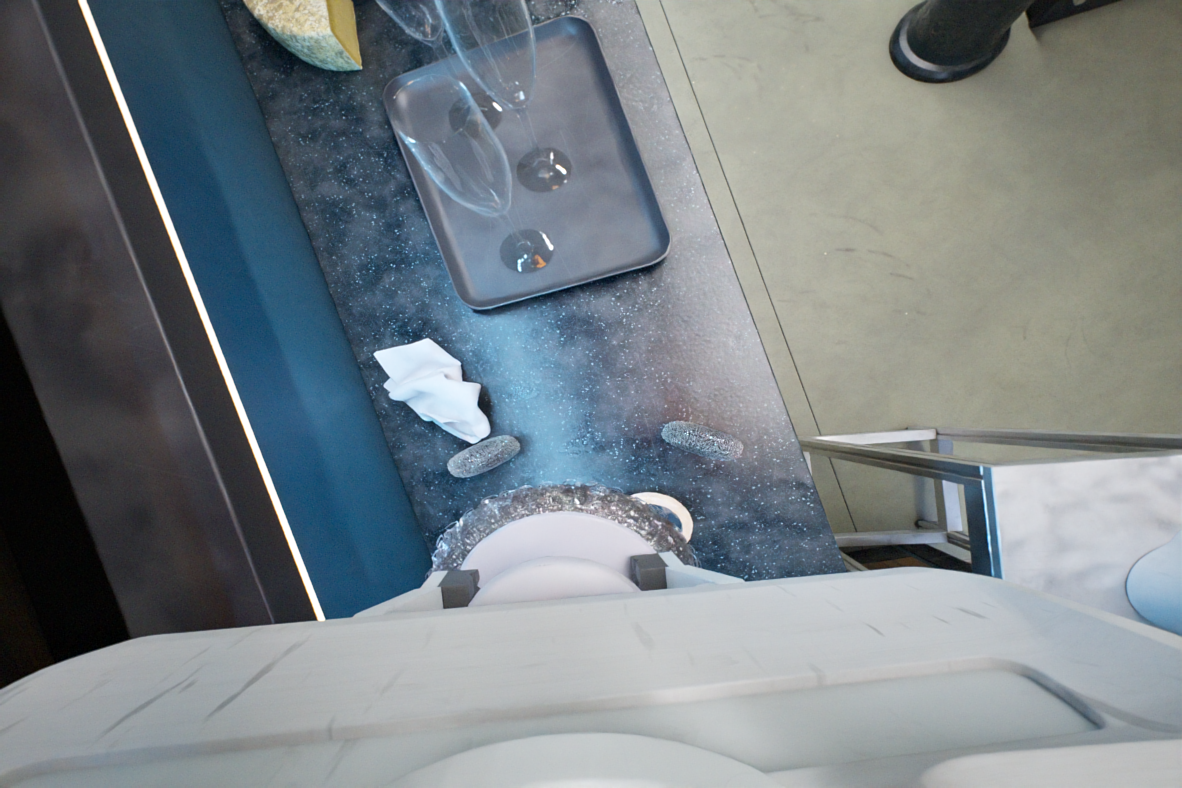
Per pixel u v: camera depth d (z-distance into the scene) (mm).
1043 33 1150
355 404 473
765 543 451
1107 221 1157
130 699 68
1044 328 1192
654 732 57
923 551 1188
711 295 443
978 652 68
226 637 87
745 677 65
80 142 164
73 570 177
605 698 62
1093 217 1161
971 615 79
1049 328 1190
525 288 464
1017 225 1185
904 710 59
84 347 170
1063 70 1149
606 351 460
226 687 70
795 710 60
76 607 178
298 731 59
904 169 1213
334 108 483
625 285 454
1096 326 1175
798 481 443
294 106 489
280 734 59
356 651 79
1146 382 1168
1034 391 1205
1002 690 61
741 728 57
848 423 1273
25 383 174
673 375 453
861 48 1208
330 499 388
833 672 65
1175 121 1124
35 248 170
